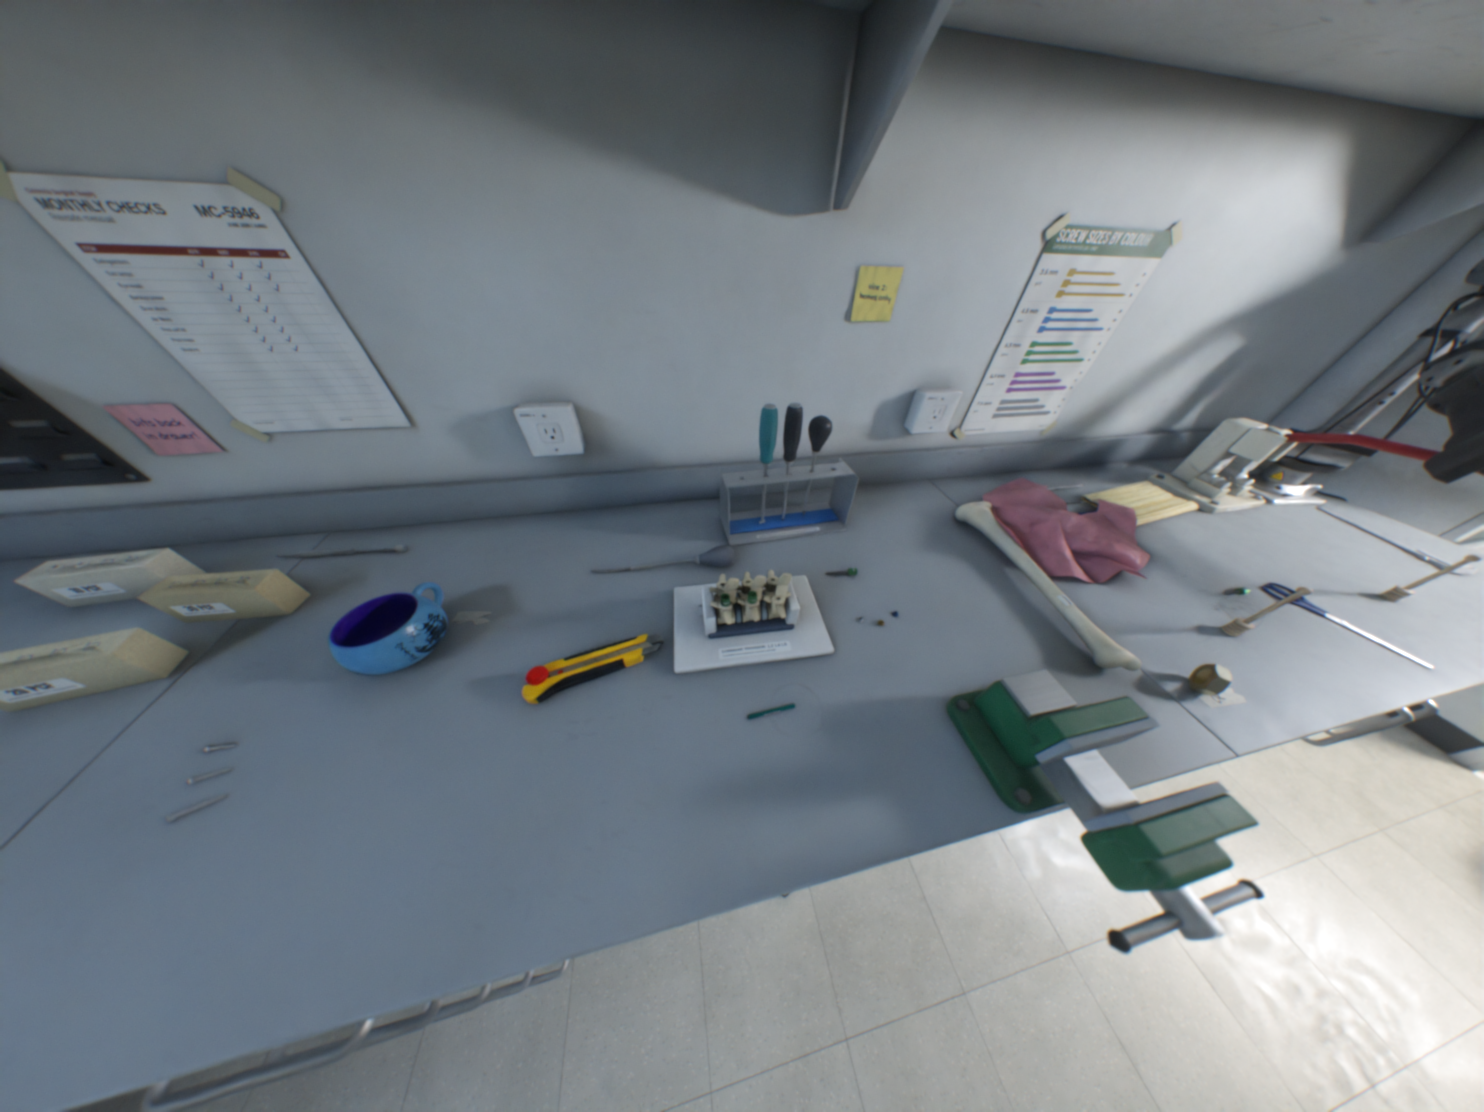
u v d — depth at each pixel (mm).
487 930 292
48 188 359
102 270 402
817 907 940
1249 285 714
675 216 471
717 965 859
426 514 664
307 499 602
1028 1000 836
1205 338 780
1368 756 1278
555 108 392
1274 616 579
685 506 750
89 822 334
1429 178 627
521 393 576
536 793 363
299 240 418
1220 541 725
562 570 599
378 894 305
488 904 303
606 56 376
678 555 636
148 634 431
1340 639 548
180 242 399
